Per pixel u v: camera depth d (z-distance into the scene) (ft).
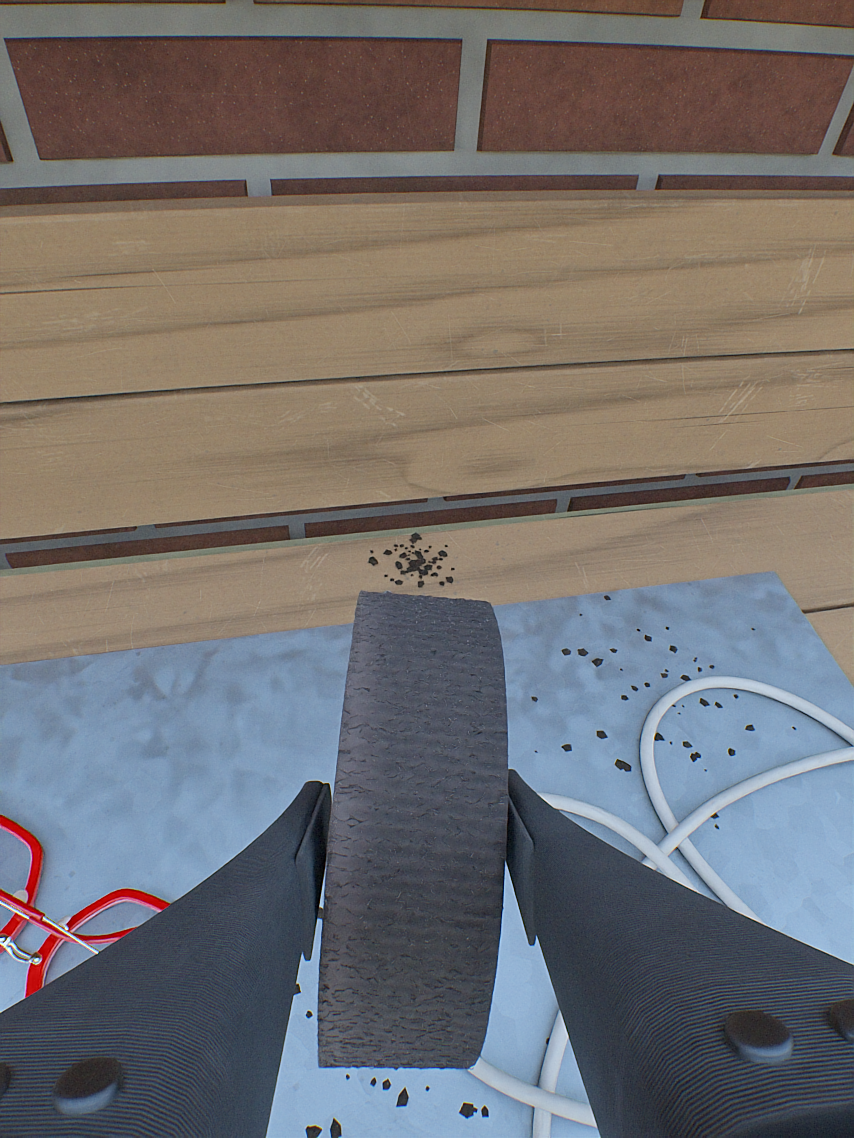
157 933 0.217
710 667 1.360
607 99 1.187
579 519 1.625
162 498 1.479
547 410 1.506
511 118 1.182
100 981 0.190
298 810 0.340
